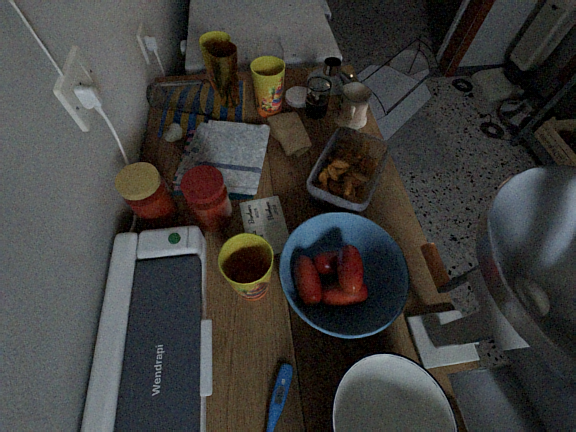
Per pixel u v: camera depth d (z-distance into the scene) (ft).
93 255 1.517
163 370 1.272
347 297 1.548
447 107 6.947
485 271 0.770
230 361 1.522
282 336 1.590
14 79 1.108
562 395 0.867
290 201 2.046
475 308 4.508
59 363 1.192
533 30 6.219
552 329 0.844
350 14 9.159
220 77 2.254
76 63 1.484
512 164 6.057
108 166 1.770
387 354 1.330
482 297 1.080
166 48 3.399
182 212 1.982
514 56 6.750
